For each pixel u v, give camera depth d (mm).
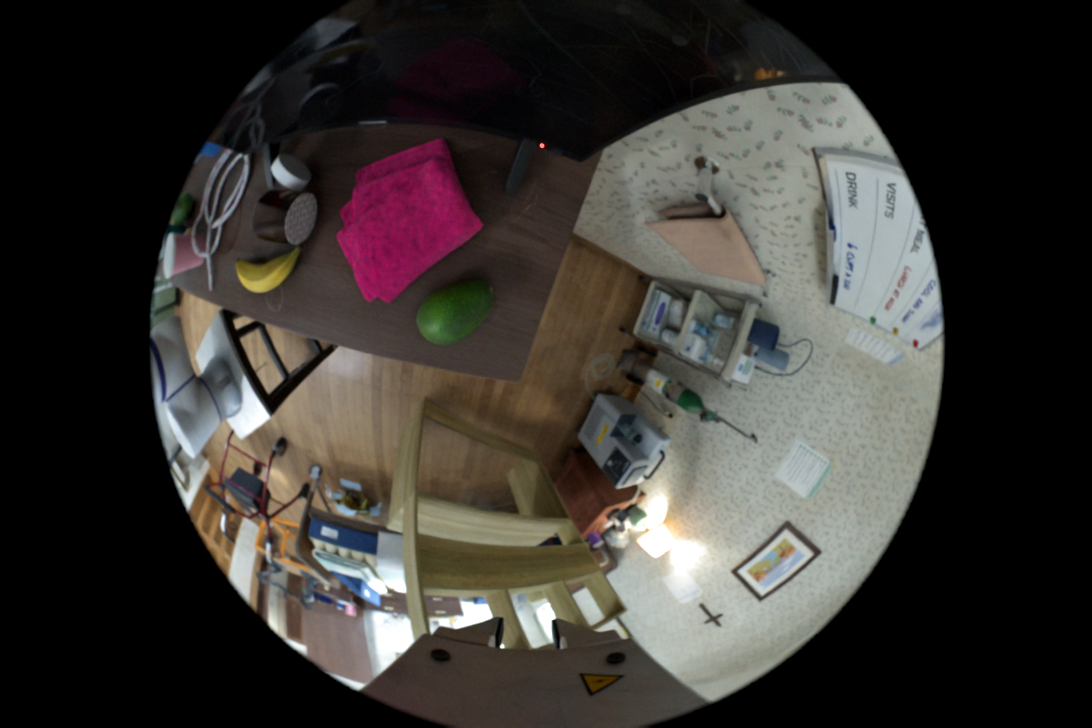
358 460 1061
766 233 302
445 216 213
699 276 844
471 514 694
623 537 1208
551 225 297
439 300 226
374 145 164
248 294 133
